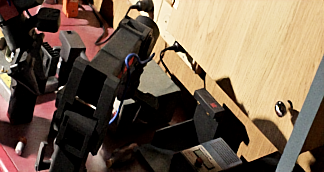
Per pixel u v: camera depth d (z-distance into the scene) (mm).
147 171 1829
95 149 1276
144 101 1622
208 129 1922
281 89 1518
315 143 1592
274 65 1524
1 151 1710
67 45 1937
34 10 2193
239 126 1922
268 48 1530
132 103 1844
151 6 2055
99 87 1280
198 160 1777
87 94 1291
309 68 1458
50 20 1529
